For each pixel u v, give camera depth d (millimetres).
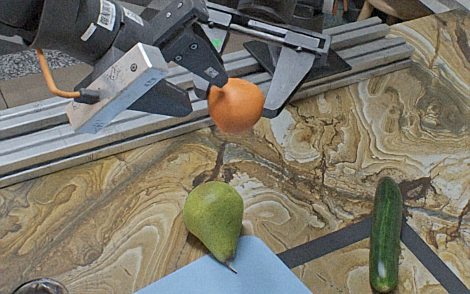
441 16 1477
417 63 1337
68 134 1045
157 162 1073
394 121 1199
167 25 653
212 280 915
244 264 939
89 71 2735
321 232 997
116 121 1077
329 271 946
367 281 939
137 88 601
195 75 753
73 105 618
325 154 1121
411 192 1074
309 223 1008
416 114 1219
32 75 2684
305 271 942
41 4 617
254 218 1005
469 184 1099
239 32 793
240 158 1096
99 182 1031
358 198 1054
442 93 1272
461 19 1475
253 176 1069
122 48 635
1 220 961
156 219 987
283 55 768
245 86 754
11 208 979
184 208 942
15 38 2854
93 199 1005
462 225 1032
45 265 912
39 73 2697
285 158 1105
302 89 1216
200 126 1136
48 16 588
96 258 927
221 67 702
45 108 1087
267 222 1002
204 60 690
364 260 966
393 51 1287
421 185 1087
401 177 1097
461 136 1185
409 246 992
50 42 604
